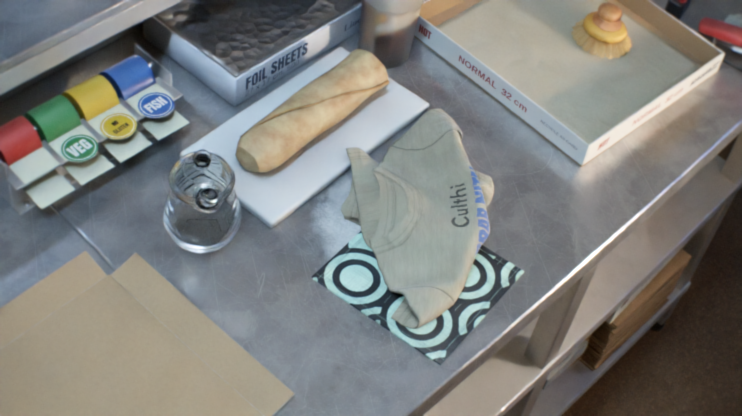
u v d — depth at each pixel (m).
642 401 2.258
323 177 1.335
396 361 1.186
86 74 1.425
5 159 1.235
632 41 1.602
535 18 1.607
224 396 1.128
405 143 1.400
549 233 1.333
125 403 1.107
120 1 1.277
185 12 1.465
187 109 1.402
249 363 1.150
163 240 1.257
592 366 2.100
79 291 1.192
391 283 1.245
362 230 1.284
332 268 1.256
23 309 1.160
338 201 1.328
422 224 1.270
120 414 1.098
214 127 1.386
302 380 1.156
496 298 1.254
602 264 1.838
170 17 1.455
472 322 1.228
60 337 1.150
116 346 1.152
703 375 2.319
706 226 2.116
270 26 1.464
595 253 1.322
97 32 1.276
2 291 1.182
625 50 1.574
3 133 1.242
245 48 1.429
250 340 1.181
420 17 1.517
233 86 1.389
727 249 2.574
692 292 2.472
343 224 1.304
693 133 1.487
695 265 2.211
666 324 2.402
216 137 1.358
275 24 1.468
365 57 1.408
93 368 1.130
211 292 1.217
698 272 2.515
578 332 1.737
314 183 1.326
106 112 1.314
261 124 1.311
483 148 1.417
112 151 1.297
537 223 1.342
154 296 1.196
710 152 1.476
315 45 1.474
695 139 1.480
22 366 1.119
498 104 1.476
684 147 1.466
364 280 1.250
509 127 1.448
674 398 2.271
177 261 1.240
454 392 1.638
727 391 2.297
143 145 1.310
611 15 1.536
